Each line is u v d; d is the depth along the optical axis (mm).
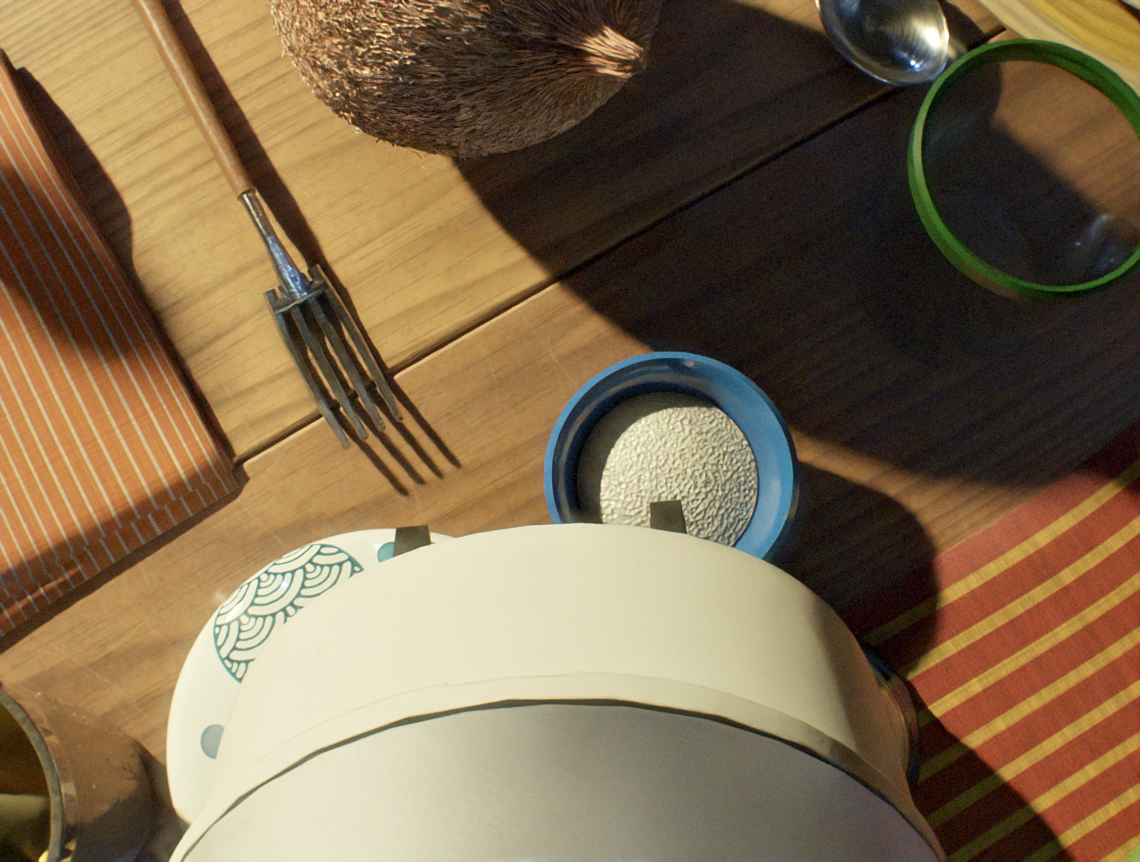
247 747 169
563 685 136
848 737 161
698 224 557
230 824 136
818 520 538
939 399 547
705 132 564
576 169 559
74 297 540
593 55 467
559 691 135
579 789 124
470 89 471
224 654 434
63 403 533
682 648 164
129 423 533
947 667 526
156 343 539
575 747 128
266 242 536
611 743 129
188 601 526
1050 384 549
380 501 535
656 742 130
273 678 177
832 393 546
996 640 529
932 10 567
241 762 167
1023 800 518
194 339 543
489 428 540
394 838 121
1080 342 553
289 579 440
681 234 556
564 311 549
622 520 512
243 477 535
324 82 487
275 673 178
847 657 178
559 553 179
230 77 563
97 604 525
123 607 525
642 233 562
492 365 545
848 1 573
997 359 551
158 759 515
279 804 132
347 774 131
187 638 523
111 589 526
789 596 181
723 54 570
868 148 564
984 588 532
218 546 530
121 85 561
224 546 530
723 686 159
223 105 561
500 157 559
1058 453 545
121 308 541
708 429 520
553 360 546
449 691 137
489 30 460
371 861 120
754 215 558
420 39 461
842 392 547
